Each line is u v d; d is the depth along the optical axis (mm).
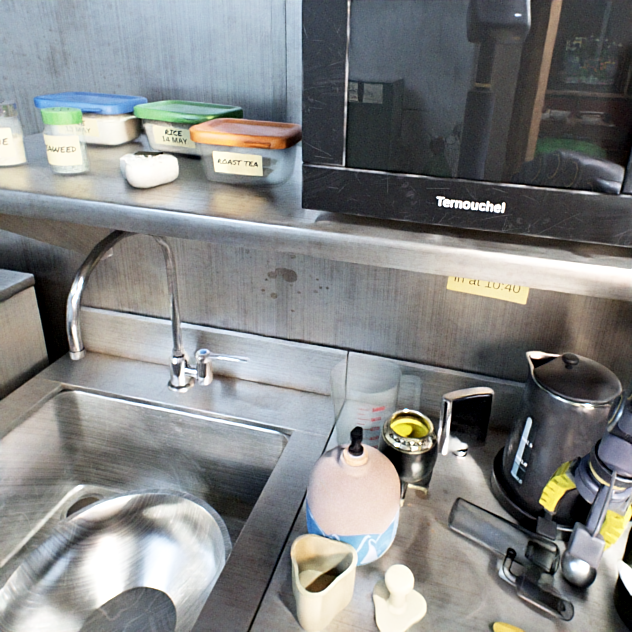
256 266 1013
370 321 996
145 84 934
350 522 686
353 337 1018
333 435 958
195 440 1036
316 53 491
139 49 914
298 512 815
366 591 702
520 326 927
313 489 717
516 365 956
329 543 695
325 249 542
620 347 898
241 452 1019
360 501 689
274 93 883
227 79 895
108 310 1139
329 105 505
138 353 1136
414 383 999
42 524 1070
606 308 880
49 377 1081
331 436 955
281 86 876
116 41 919
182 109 797
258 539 764
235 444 1015
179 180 678
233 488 1058
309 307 1018
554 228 496
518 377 964
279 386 1079
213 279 1048
